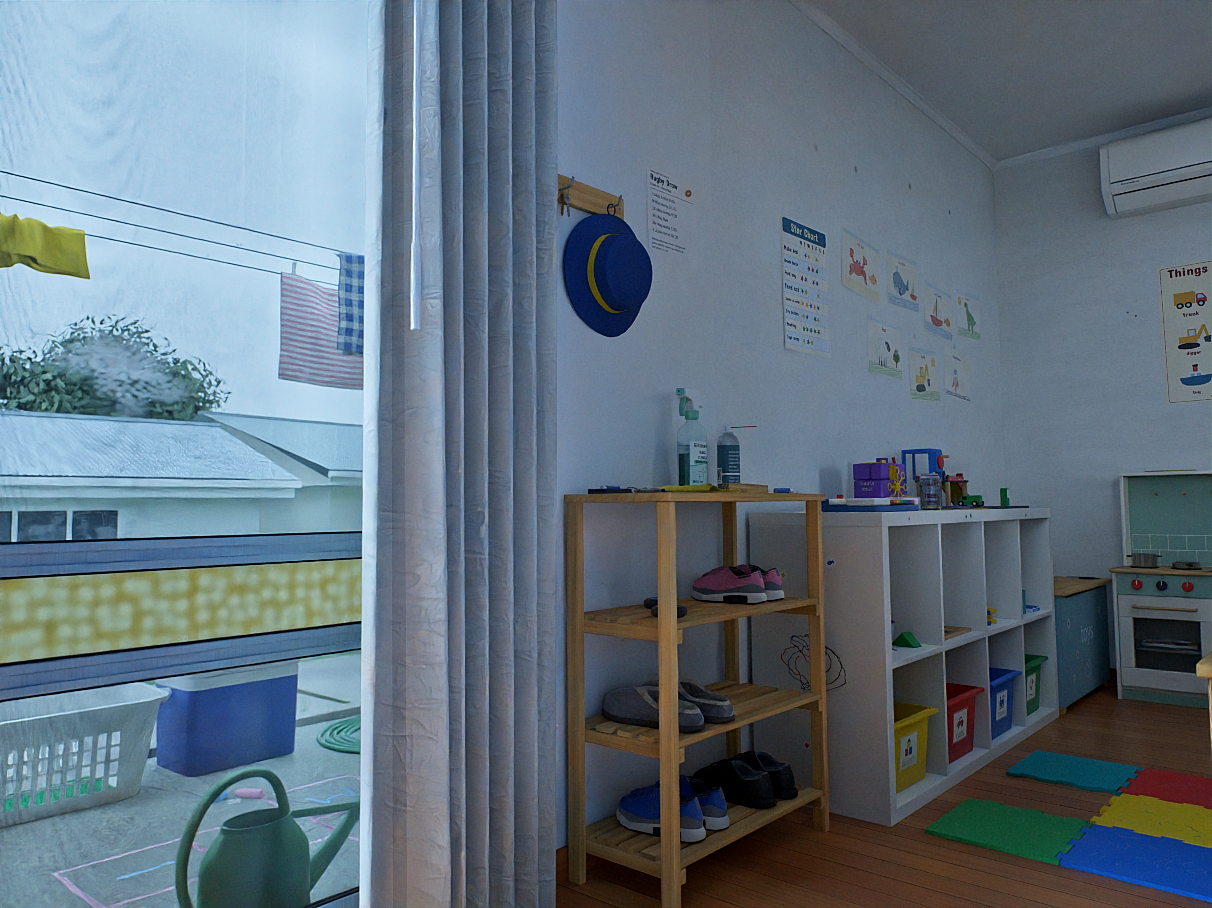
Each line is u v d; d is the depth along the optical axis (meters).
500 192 1.636
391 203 1.528
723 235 2.471
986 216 4.168
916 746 2.378
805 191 2.844
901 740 2.309
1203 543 3.624
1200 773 2.566
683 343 2.304
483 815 1.512
